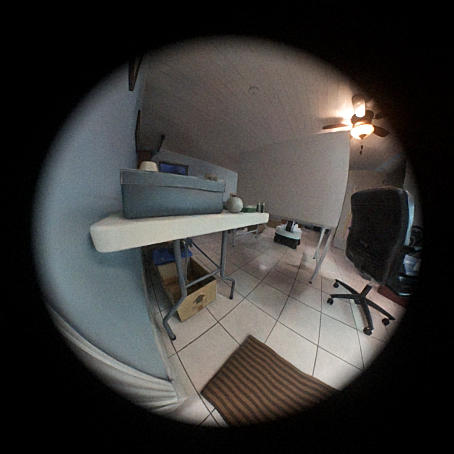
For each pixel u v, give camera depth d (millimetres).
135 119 612
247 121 1260
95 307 93
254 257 1459
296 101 719
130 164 710
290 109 860
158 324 467
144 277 747
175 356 325
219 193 263
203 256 1385
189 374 262
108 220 127
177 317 543
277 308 656
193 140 1900
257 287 888
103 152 175
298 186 883
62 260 59
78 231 98
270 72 472
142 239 140
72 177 80
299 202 906
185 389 202
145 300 517
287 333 462
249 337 455
